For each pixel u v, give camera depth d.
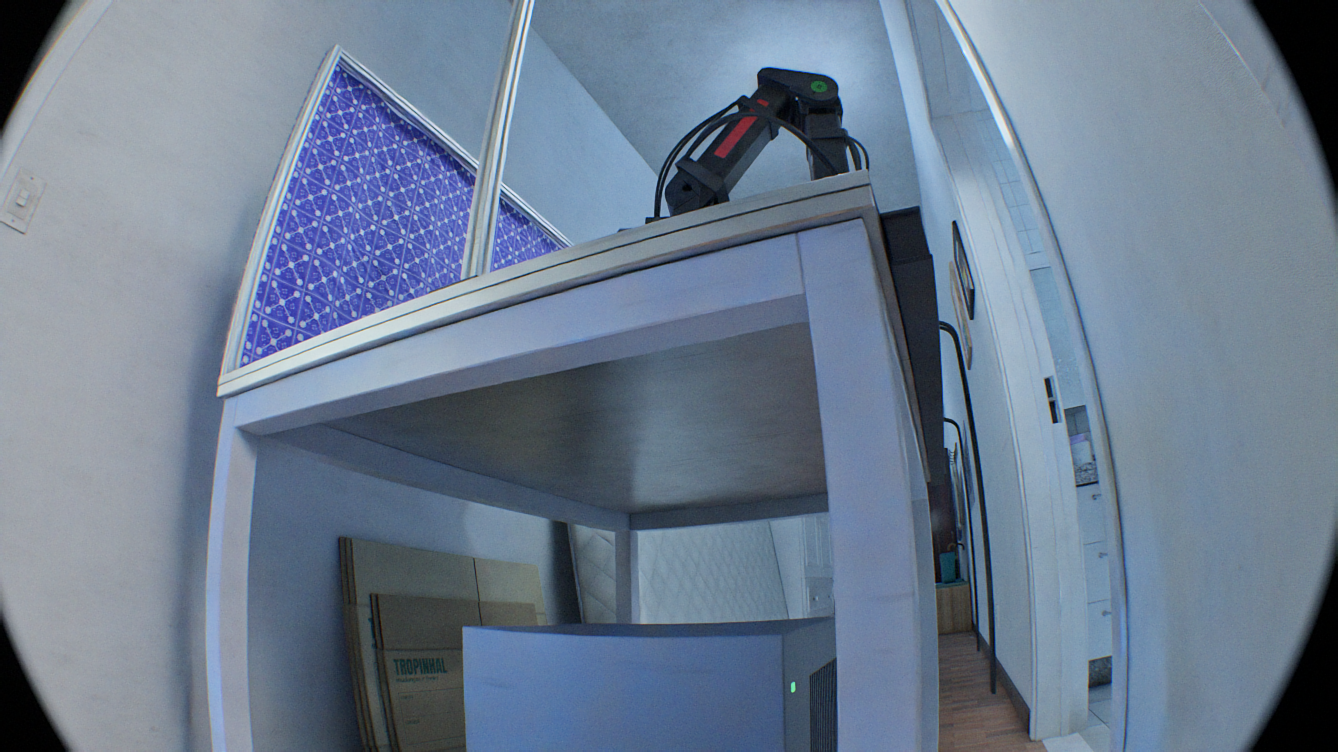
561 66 2.788
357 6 1.551
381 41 1.655
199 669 0.881
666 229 0.426
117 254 0.866
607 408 0.740
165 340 0.971
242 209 1.181
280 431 0.721
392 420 0.776
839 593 0.315
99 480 0.781
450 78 1.980
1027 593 1.576
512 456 0.966
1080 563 1.398
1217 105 0.258
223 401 1.093
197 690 0.858
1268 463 0.272
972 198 1.865
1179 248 0.391
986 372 2.185
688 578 2.292
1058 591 1.404
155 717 0.744
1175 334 0.434
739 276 0.403
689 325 0.423
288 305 0.831
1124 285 0.557
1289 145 0.187
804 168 3.643
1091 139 0.544
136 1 0.828
